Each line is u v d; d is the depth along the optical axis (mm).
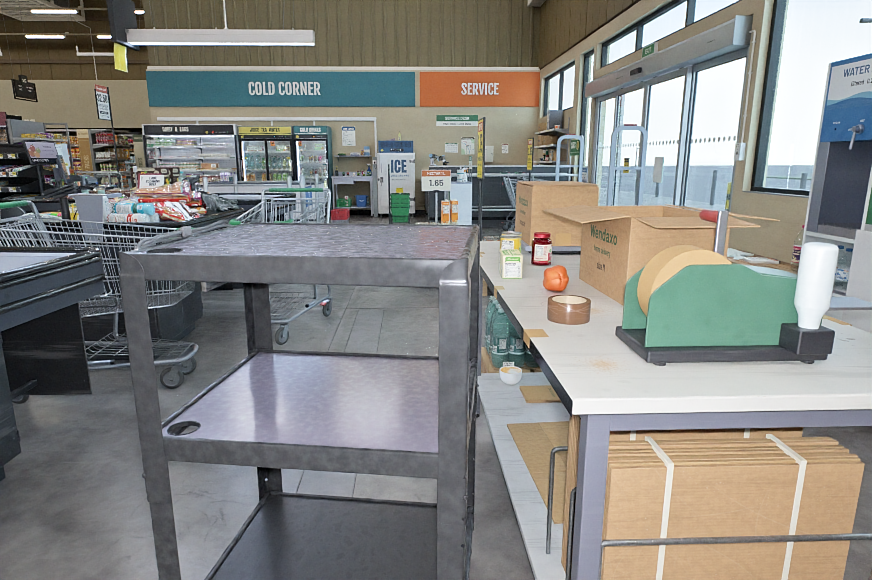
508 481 1821
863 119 3039
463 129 12857
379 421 1238
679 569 1133
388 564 1480
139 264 1067
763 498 1103
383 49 12465
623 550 1118
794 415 963
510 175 9333
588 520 990
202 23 12226
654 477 1084
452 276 997
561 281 1579
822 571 1146
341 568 1466
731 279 1024
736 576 1141
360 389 1412
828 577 1150
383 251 1113
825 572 1147
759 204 4758
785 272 1098
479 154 3086
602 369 1020
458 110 12760
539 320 1334
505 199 10265
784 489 1100
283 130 12038
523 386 2553
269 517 1676
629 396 903
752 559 1133
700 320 1039
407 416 1262
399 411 1287
